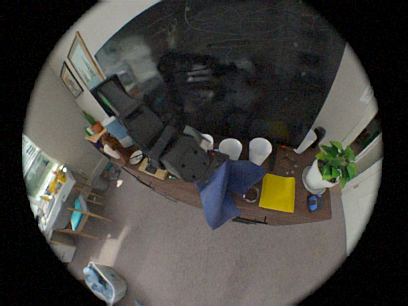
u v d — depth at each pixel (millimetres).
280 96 279
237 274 683
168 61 303
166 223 1135
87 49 414
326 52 122
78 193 1362
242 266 726
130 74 377
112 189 1557
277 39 163
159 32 223
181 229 1072
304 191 352
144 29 215
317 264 474
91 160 1642
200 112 452
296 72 204
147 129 178
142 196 1401
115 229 1125
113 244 985
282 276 546
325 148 276
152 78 375
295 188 373
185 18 181
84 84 731
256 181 405
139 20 189
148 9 160
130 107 184
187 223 1106
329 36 90
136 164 630
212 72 300
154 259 873
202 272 751
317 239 638
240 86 307
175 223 1124
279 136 399
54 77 688
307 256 577
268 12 120
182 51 266
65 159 1143
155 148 177
